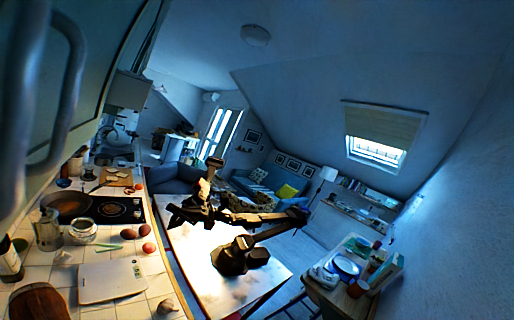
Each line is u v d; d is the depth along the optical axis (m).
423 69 0.774
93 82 0.224
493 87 0.435
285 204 2.551
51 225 0.335
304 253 2.069
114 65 0.294
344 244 1.091
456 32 0.428
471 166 0.509
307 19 0.876
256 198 2.397
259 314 0.992
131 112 3.298
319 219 2.545
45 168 0.074
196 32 1.458
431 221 0.681
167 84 4.216
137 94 0.402
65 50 0.098
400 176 1.781
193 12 1.086
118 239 0.551
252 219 0.588
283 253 1.960
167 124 5.857
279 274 0.652
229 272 0.582
